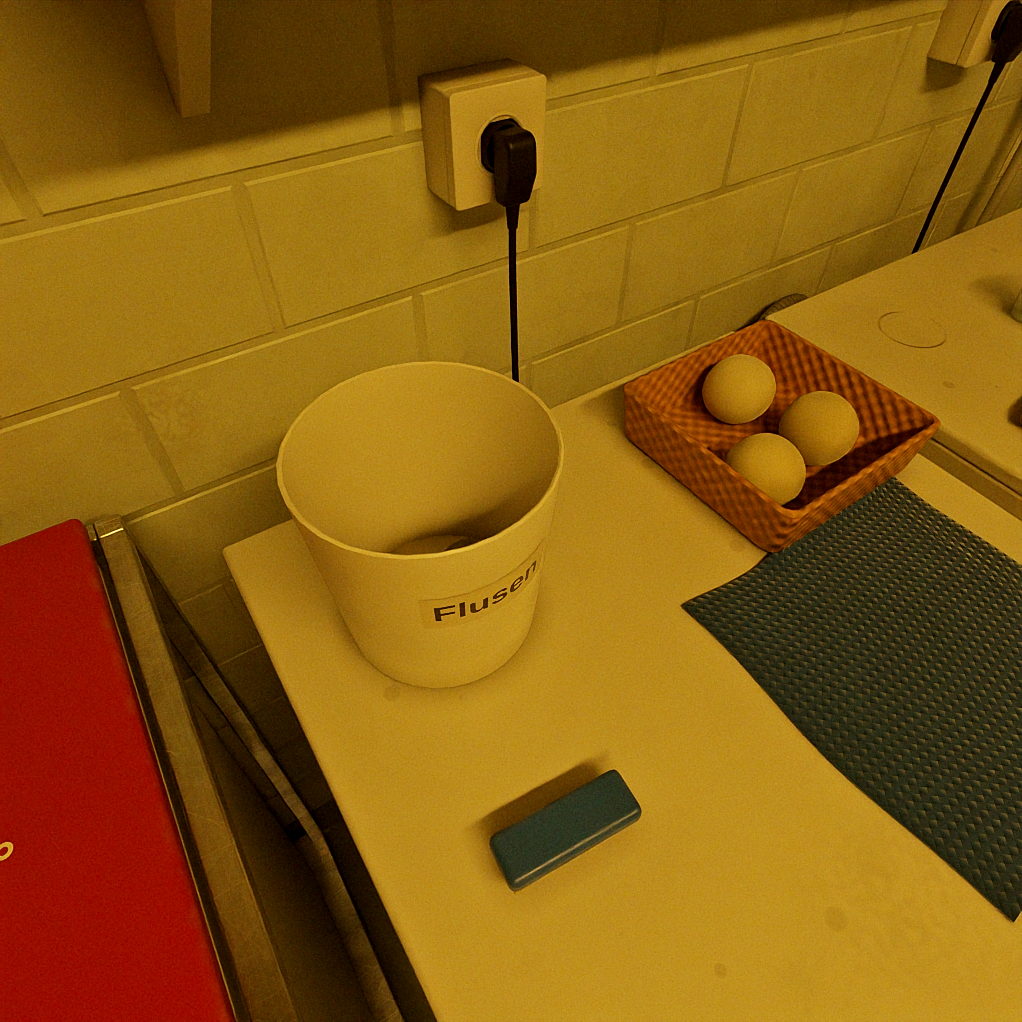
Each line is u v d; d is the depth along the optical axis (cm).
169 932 33.4
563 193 62.8
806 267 92.7
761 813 43.1
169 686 44.5
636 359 84.9
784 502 56.3
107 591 49.6
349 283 56.7
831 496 53.2
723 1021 36.0
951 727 46.4
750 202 77.9
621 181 65.7
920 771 44.5
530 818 40.1
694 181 71.0
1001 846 41.4
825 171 81.8
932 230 105.7
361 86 47.6
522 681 49.1
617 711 47.6
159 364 52.3
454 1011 36.3
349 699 48.2
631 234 71.1
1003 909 39.2
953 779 44.1
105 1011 31.3
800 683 48.7
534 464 46.7
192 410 56.2
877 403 63.0
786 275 91.3
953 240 93.0
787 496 55.8
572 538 58.0
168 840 36.3
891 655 50.1
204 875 37.1
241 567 56.0
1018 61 89.3
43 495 53.9
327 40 44.7
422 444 50.8
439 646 43.3
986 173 103.3
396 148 51.8
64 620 45.3
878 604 53.1
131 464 56.3
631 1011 36.3
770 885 40.3
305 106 46.5
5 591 46.9
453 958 37.9
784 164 77.0
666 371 64.3
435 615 40.0
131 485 57.6
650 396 65.0
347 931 102.4
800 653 50.2
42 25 36.9
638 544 57.6
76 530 50.6
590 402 70.1
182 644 65.4
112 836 36.3
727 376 62.9
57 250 43.9
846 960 37.8
